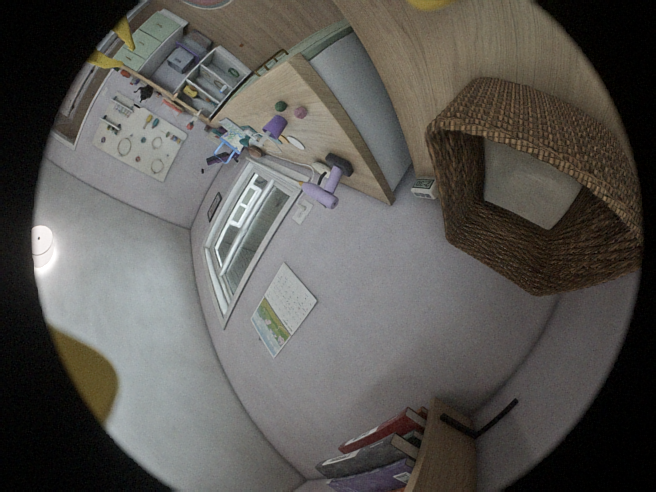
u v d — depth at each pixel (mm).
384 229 645
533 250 248
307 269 769
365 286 615
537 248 240
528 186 186
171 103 992
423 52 143
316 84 241
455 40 92
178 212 1994
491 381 274
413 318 496
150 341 592
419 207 598
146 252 1165
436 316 461
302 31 665
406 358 458
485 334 355
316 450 410
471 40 77
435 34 101
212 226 1597
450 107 125
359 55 261
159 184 1590
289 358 670
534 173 155
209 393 633
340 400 495
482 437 120
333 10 431
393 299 550
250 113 521
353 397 480
